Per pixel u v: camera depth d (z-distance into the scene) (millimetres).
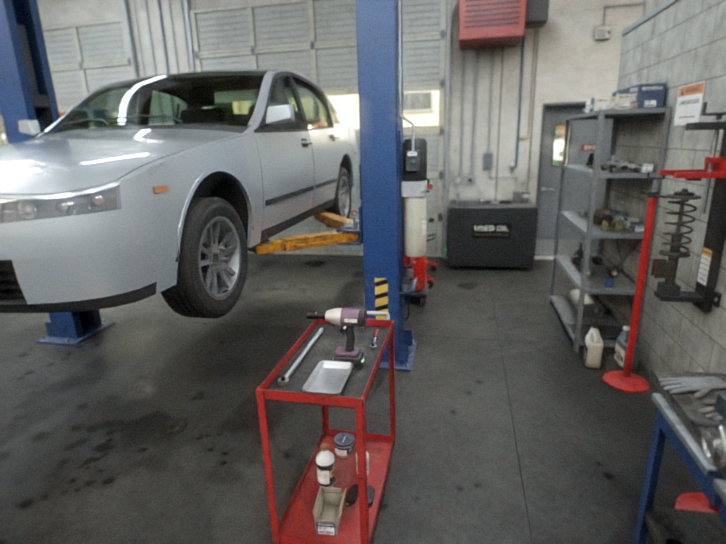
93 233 1733
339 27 6347
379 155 3268
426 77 6292
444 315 4693
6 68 3709
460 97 6304
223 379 3556
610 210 4304
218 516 2237
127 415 3114
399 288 3571
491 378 3437
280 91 3738
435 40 6143
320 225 7208
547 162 6445
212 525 2184
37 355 4078
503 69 6092
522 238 5969
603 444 2660
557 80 5993
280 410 3117
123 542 2102
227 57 6804
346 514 2051
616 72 5823
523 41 5927
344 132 5026
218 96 6968
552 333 4179
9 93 3769
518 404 3091
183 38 6891
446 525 2141
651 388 3222
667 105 3229
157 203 1951
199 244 2320
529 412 2997
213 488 2423
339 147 4729
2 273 1756
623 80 4160
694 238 2800
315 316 1902
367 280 3560
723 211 2427
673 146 3120
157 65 7098
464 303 5013
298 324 4589
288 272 6450
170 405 3220
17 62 3685
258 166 2869
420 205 3399
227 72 3445
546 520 2147
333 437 2593
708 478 1322
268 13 6501
